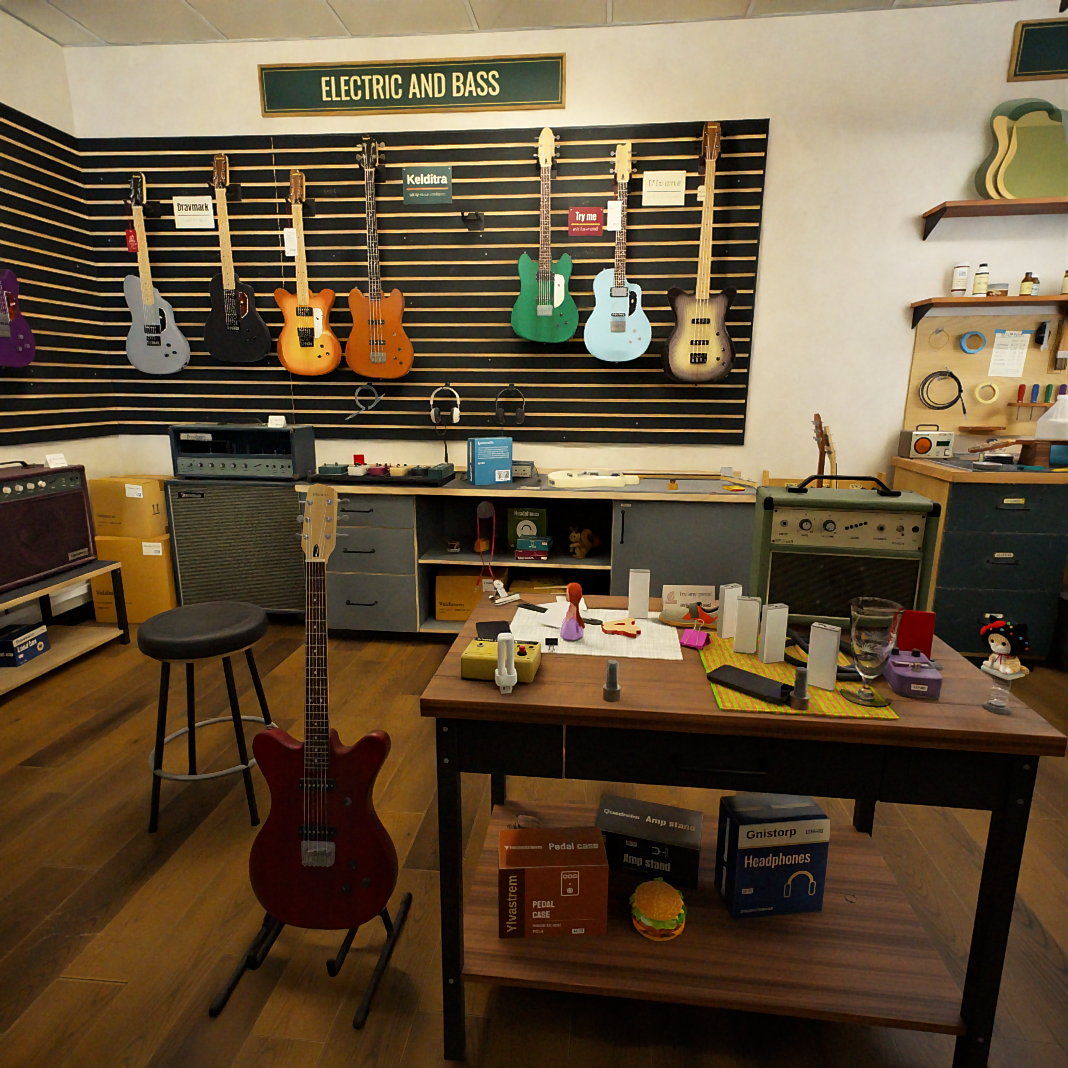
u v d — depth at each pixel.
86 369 3.605
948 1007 1.217
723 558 3.052
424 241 3.445
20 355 3.067
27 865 1.827
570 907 1.340
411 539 3.193
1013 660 1.068
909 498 1.377
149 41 3.375
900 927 1.389
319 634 1.492
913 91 3.096
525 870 1.318
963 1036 1.185
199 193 3.515
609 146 3.259
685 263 3.336
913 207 3.196
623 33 3.167
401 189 3.403
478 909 1.422
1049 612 2.952
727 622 1.371
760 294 3.348
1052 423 3.024
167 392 3.770
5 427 3.142
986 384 3.274
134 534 3.568
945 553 2.943
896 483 3.419
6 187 3.126
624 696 1.133
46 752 2.372
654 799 2.112
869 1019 1.198
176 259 3.602
